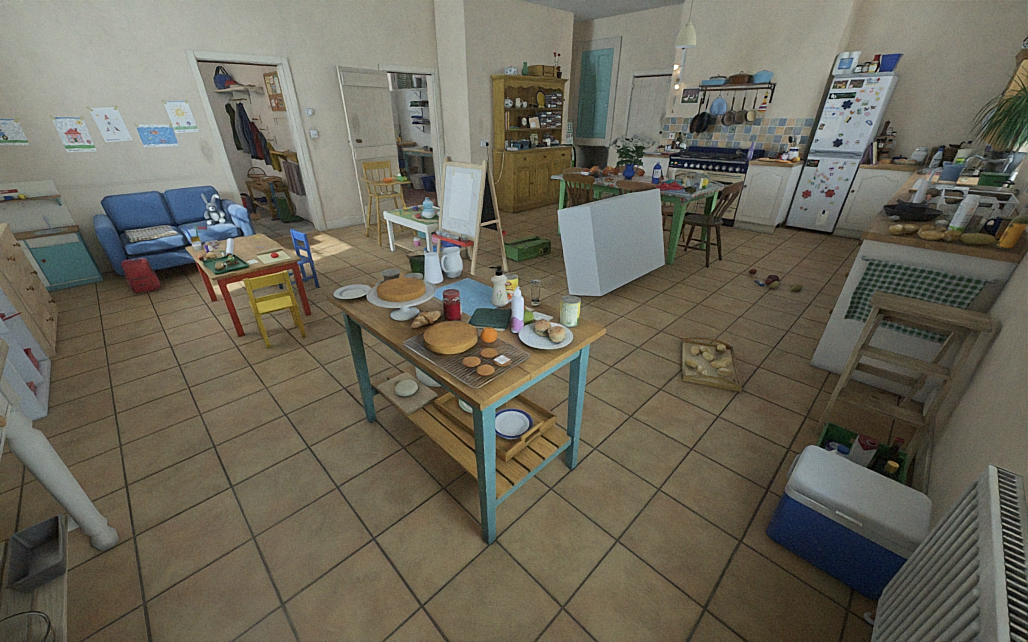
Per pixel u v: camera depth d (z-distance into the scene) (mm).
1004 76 4270
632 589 1412
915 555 1105
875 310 1916
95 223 3722
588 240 3315
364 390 2067
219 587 1424
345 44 5077
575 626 1311
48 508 1713
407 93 8444
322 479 1840
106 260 4217
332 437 2077
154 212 4120
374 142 5555
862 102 4682
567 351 1391
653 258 3941
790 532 1501
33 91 3522
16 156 3578
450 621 1326
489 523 1500
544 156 6626
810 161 5204
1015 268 1892
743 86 5530
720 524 1631
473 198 3663
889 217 2417
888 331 2295
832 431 1915
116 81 3840
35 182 3685
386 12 5281
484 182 3551
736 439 2051
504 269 4198
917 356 2241
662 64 6603
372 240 5243
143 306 3491
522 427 1804
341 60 5106
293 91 4846
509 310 1633
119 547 1557
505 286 1729
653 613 1344
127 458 1958
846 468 1458
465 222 3787
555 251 4797
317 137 5215
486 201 3819
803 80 5066
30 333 2586
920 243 2072
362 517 1668
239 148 7084
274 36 4556
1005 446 1169
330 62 5029
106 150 3948
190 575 1464
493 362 1295
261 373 2589
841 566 1407
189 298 3637
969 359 1917
